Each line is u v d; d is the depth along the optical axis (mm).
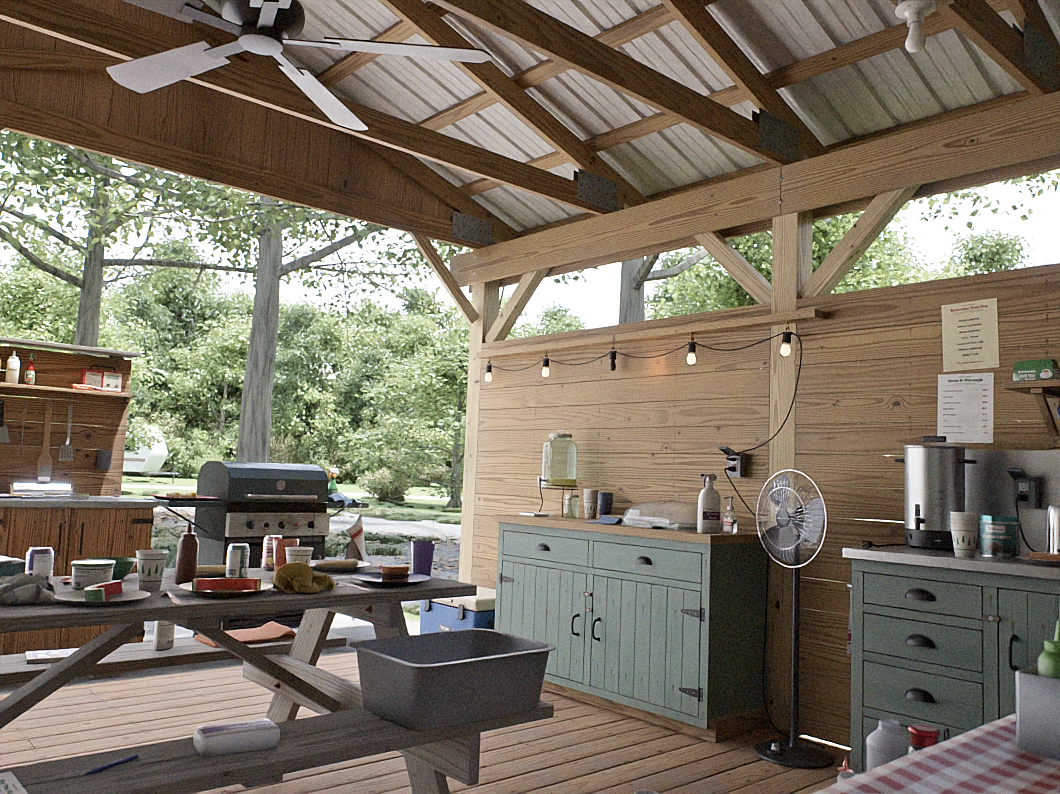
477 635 2819
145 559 2509
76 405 5144
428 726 2295
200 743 2030
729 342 4393
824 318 3999
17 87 4188
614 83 3401
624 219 4967
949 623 2907
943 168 3617
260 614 5239
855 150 3924
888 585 3074
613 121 4816
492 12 2992
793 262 4156
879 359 3793
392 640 2612
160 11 2298
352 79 5136
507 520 4787
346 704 2910
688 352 4583
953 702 2875
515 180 4644
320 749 2115
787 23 3825
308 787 3055
